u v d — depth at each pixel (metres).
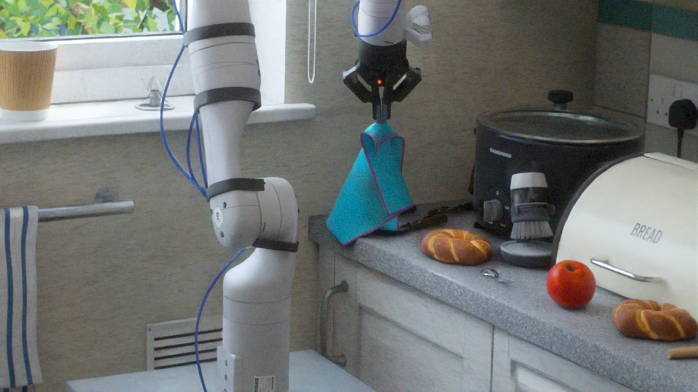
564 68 3.181
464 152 3.104
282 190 2.353
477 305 2.546
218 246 2.888
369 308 2.842
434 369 2.689
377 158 2.829
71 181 2.730
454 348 2.633
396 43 2.687
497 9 3.078
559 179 2.737
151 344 2.851
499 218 2.809
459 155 3.100
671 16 3.017
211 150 2.354
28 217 2.620
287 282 2.370
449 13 3.028
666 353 2.281
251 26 2.382
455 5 3.031
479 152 2.861
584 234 2.608
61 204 2.730
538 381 2.464
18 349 2.652
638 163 2.662
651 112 3.071
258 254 2.406
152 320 2.853
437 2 3.011
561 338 2.377
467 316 2.594
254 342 2.368
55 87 2.824
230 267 2.908
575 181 2.733
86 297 2.784
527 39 3.125
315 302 3.007
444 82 3.052
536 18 3.126
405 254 2.734
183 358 2.885
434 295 2.643
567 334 2.364
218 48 2.351
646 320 2.331
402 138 2.831
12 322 2.632
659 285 2.457
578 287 2.444
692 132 2.983
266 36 2.928
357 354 2.894
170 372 2.595
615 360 2.280
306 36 2.893
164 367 2.871
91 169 2.744
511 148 2.776
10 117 2.684
